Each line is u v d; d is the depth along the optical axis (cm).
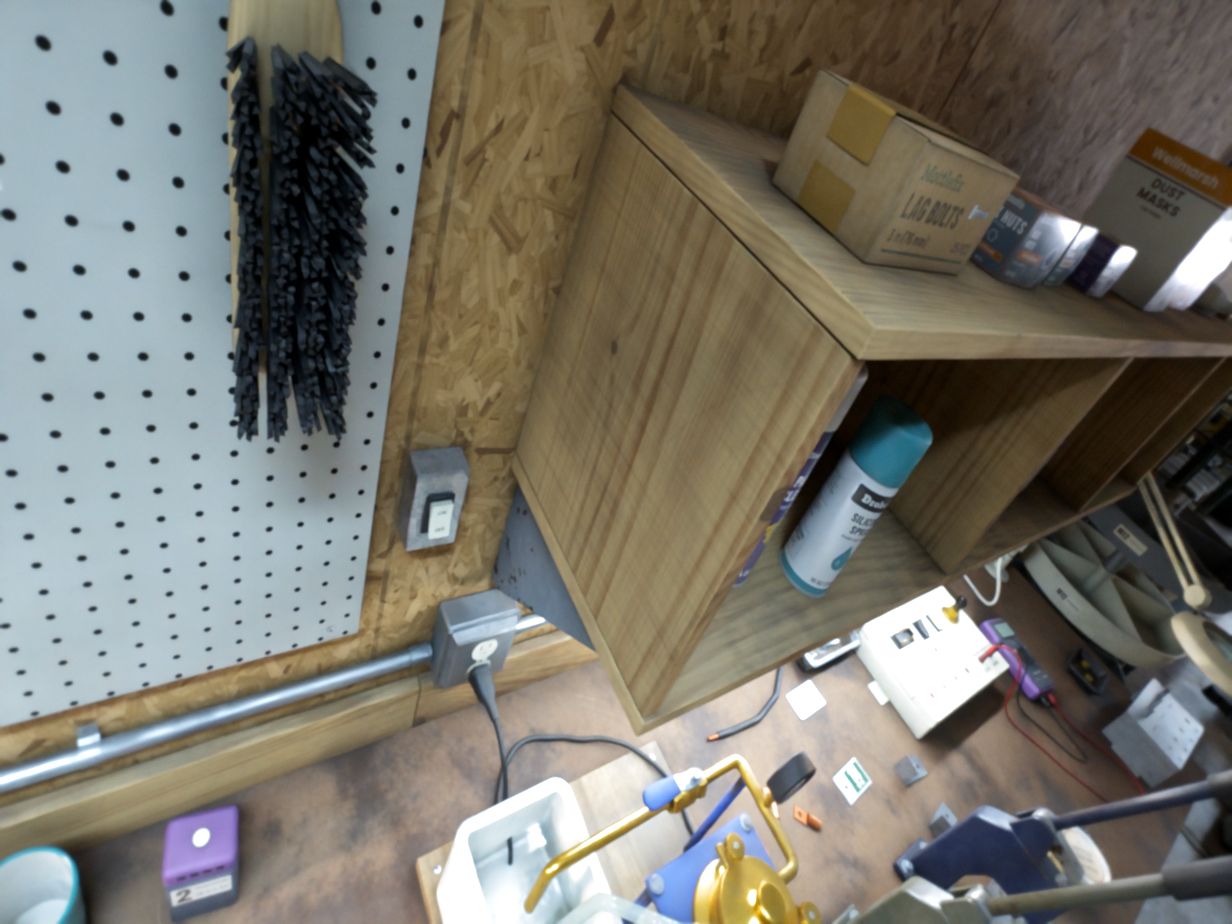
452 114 43.0
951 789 117.1
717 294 40.9
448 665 76.6
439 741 86.9
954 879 95.2
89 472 41.3
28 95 29.3
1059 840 84.0
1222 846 283.4
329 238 33.9
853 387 52.9
